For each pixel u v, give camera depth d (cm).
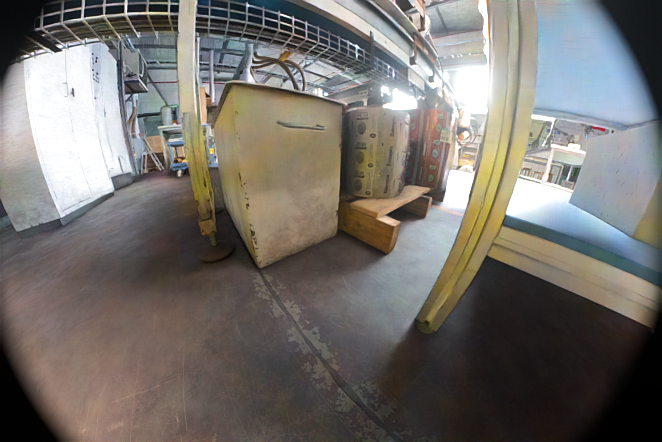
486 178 12.3
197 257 38.6
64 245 30.4
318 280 34.4
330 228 49.7
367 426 11.1
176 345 17.3
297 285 32.8
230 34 31.3
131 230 48.8
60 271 20.0
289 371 17.3
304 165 36.3
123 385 9.3
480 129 480.0
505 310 21.8
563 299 18.6
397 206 50.1
